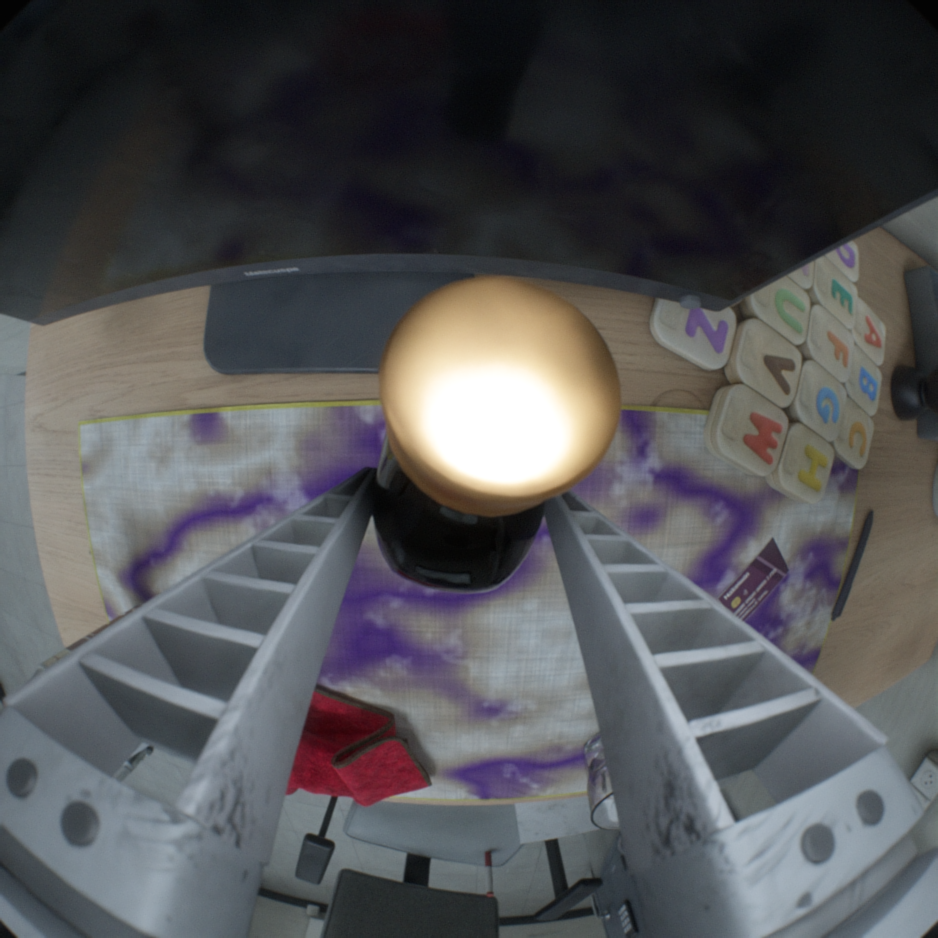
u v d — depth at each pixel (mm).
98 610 312
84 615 313
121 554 301
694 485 298
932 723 288
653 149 83
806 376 268
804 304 260
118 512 296
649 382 289
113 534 299
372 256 174
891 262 267
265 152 88
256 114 70
